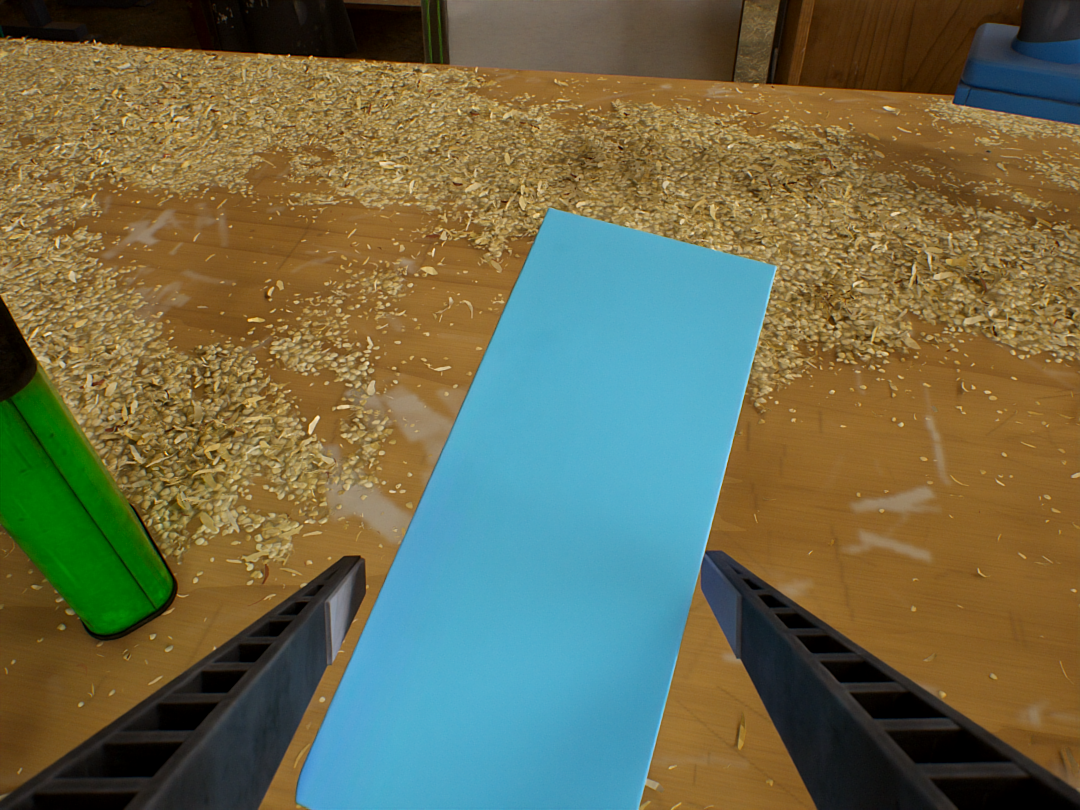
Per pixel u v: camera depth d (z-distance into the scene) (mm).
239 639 130
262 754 116
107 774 96
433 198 538
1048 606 311
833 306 442
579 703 153
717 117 608
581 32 1910
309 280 478
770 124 599
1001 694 287
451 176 555
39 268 490
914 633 305
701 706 287
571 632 160
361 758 149
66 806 85
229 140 607
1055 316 430
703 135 588
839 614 311
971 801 86
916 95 626
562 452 178
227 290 473
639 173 546
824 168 543
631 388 186
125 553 293
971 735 96
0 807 82
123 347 437
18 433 242
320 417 396
